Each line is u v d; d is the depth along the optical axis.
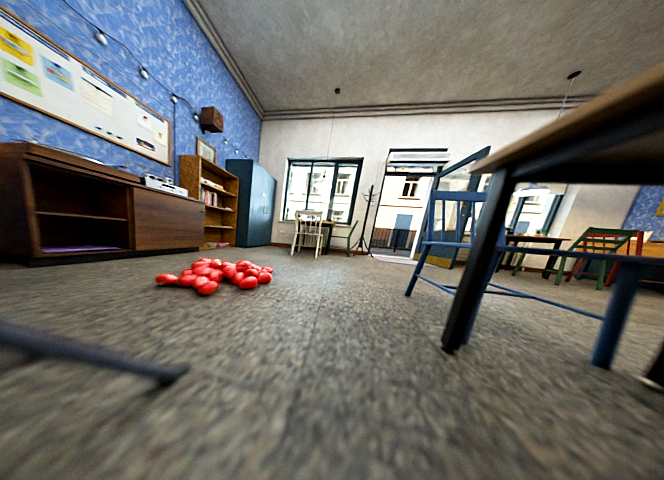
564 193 2.566
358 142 2.865
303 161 3.223
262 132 3.145
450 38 1.710
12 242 0.839
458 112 2.538
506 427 0.275
